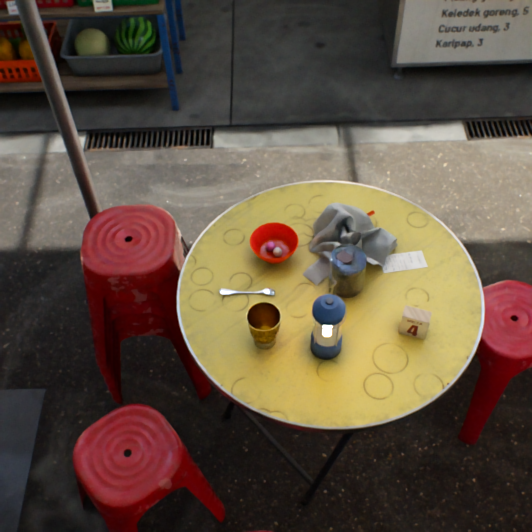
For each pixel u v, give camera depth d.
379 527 2.163
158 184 3.107
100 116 3.406
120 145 3.304
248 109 3.411
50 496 2.249
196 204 3.026
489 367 2.072
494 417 2.380
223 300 1.808
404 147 3.218
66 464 2.314
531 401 2.414
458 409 2.402
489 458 2.291
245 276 1.855
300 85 3.516
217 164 3.177
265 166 3.161
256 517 2.192
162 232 2.017
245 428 2.378
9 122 3.394
